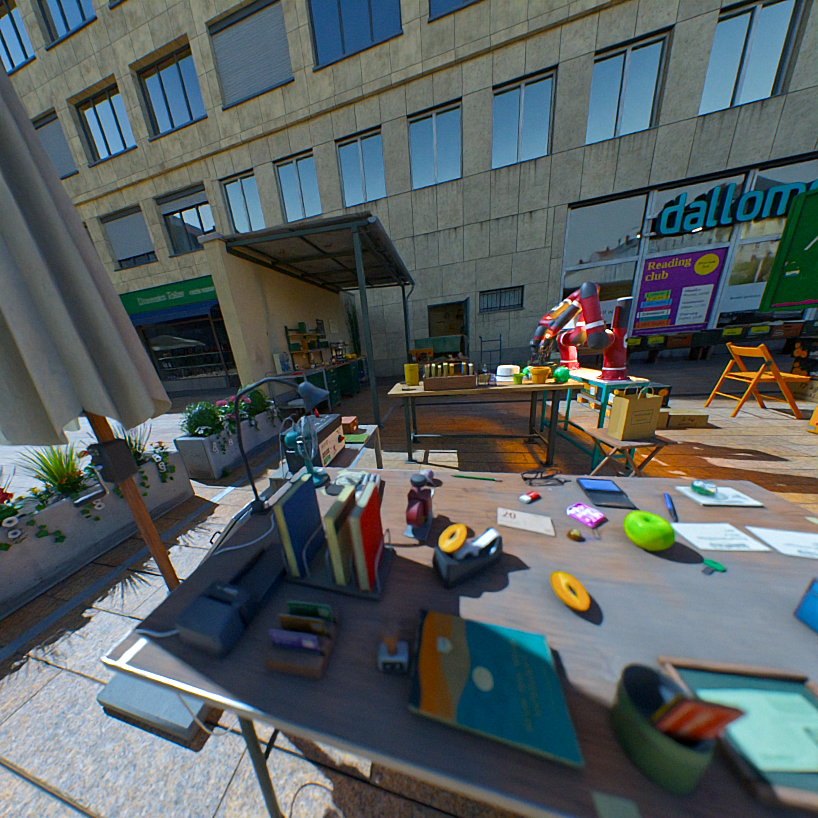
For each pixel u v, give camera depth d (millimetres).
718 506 638
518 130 6031
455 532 535
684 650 376
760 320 6422
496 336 7367
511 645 385
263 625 473
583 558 538
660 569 498
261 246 3571
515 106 5919
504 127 6074
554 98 5697
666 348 5777
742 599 433
